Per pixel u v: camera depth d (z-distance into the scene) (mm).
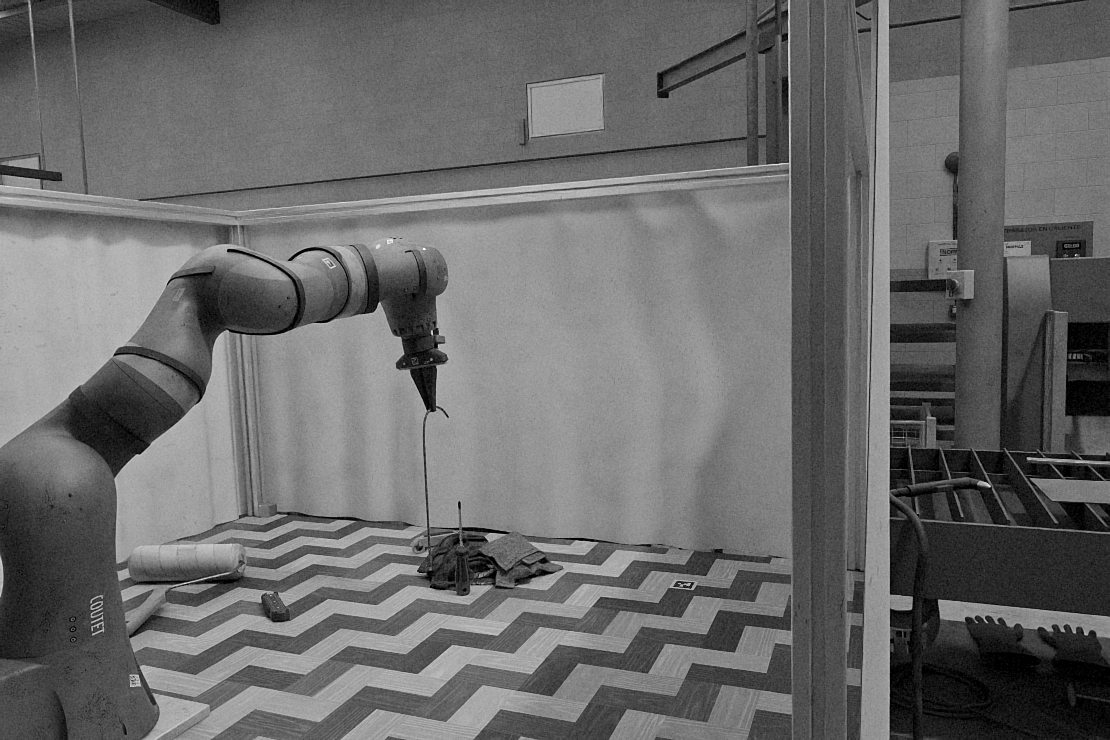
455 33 12216
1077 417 4197
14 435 1829
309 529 2317
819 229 616
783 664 1392
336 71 13076
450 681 1371
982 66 3593
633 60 11239
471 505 2277
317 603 1746
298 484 2496
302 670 1431
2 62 15962
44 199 1844
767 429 1937
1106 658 2438
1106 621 3209
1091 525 1927
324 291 1387
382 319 2315
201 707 1275
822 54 603
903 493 2084
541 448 2146
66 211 1914
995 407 3732
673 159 11167
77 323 1977
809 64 600
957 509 2013
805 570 637
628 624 1581
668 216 1974
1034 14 9416
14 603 1096
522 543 1884
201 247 2346
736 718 1223
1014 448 3938
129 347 1222
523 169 12022
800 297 618
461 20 12158
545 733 1199
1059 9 9319
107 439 1226
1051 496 2055
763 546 1970
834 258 606
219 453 2405
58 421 1195
